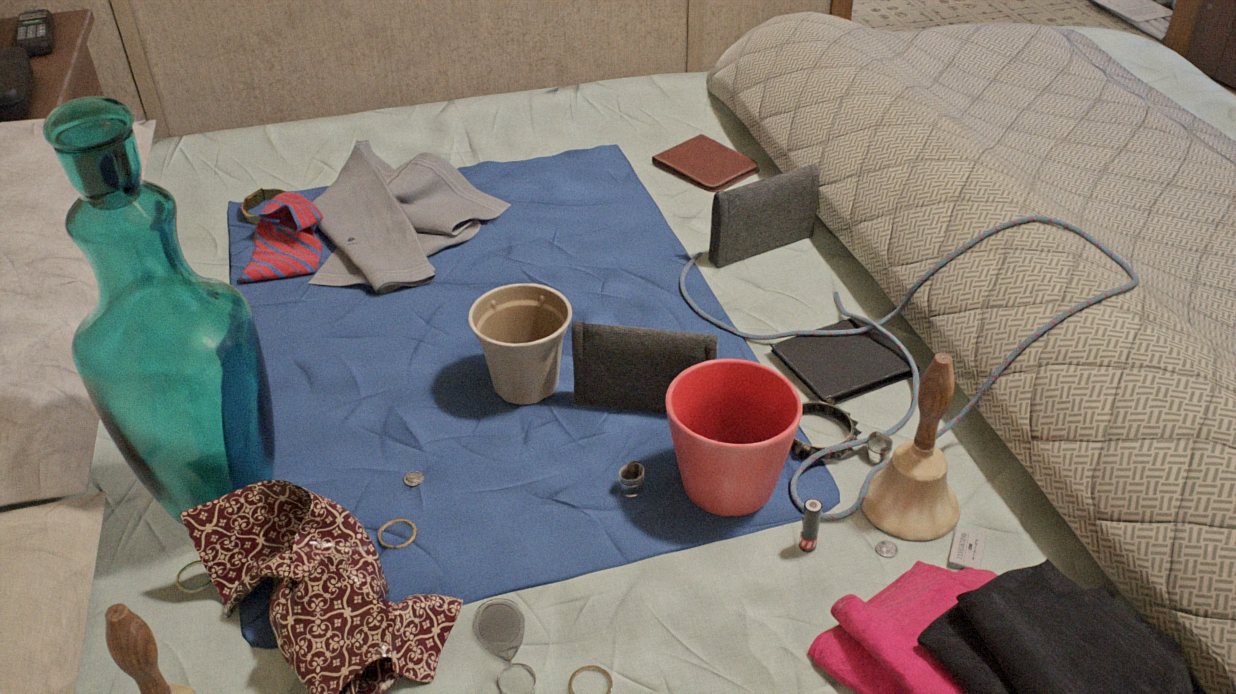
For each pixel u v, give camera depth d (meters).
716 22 2.523
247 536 0.832
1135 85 1.467
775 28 1.437
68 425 0.874
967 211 1.032
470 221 1.243
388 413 1.006
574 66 2.500
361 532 0.826
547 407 1.007
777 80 1.347
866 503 0.895
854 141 1.194
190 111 2.338
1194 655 0.723
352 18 2.306
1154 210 1.187
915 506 0.867
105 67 2.238
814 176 1.181
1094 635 0.716
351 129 1.418
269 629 0.815
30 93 1.460
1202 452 0.775
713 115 1.461
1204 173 1.247
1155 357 0.844
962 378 0.959
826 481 0.924
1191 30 2.906
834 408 0.988
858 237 1.130
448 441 0.975
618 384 0.985
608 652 0.795
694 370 0.896
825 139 1.231
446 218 1.224
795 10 2.556
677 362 0.957
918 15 3.246
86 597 0.754
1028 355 0.902
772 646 0.796
